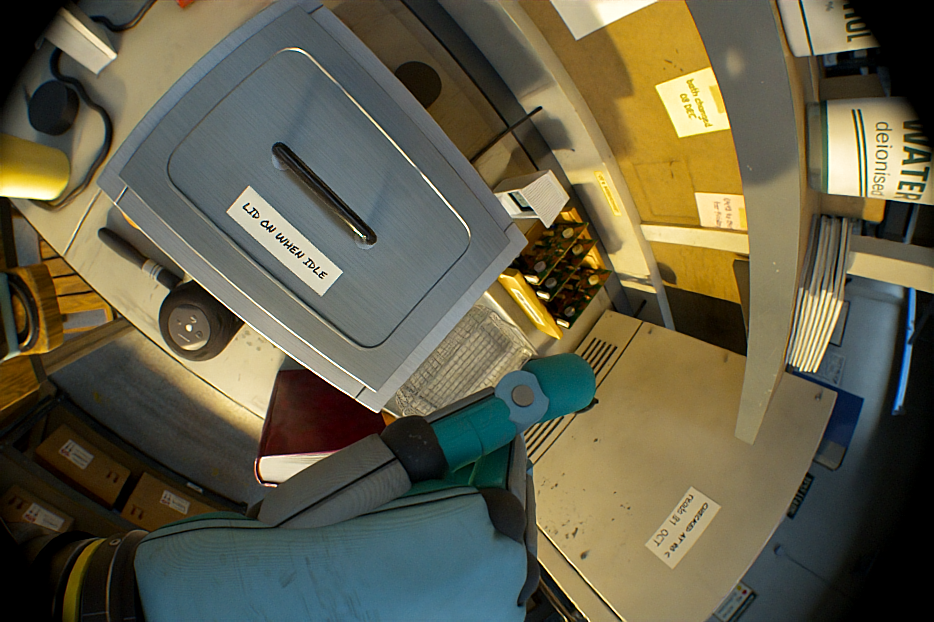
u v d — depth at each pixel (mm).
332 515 54
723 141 283
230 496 1274
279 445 273
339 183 203
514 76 425
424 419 79
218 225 172
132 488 910
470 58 414
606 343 645
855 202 191
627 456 456
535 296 525
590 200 574
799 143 93
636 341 591
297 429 306
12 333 189
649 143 388
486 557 50
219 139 154
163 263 316
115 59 181
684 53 228
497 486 68
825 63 829
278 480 269
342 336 236
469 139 467
